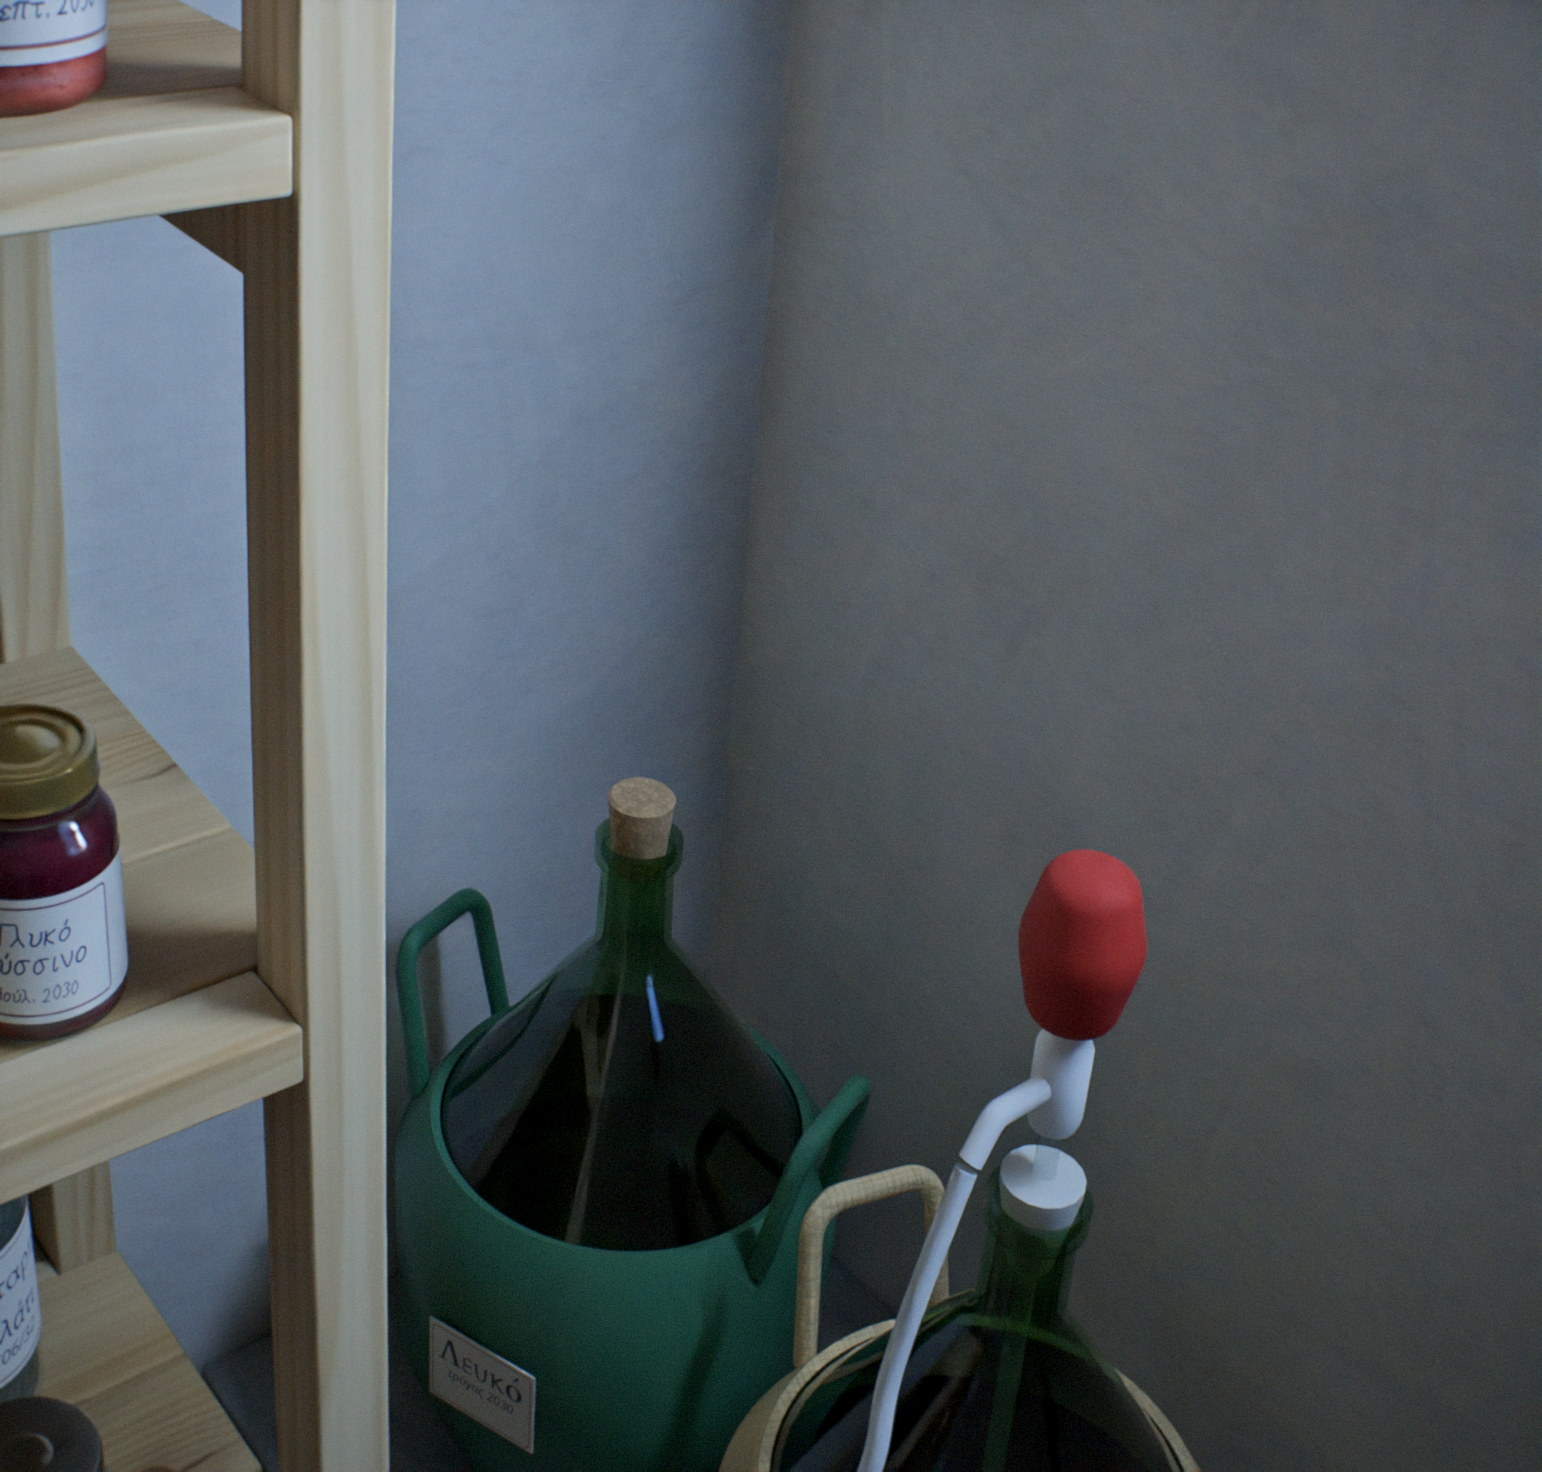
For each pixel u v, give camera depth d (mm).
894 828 1404
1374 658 1066
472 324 1236
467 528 1292
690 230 1323
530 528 1327
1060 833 1279
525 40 1185
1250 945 1175
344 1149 873
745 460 1434
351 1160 878
